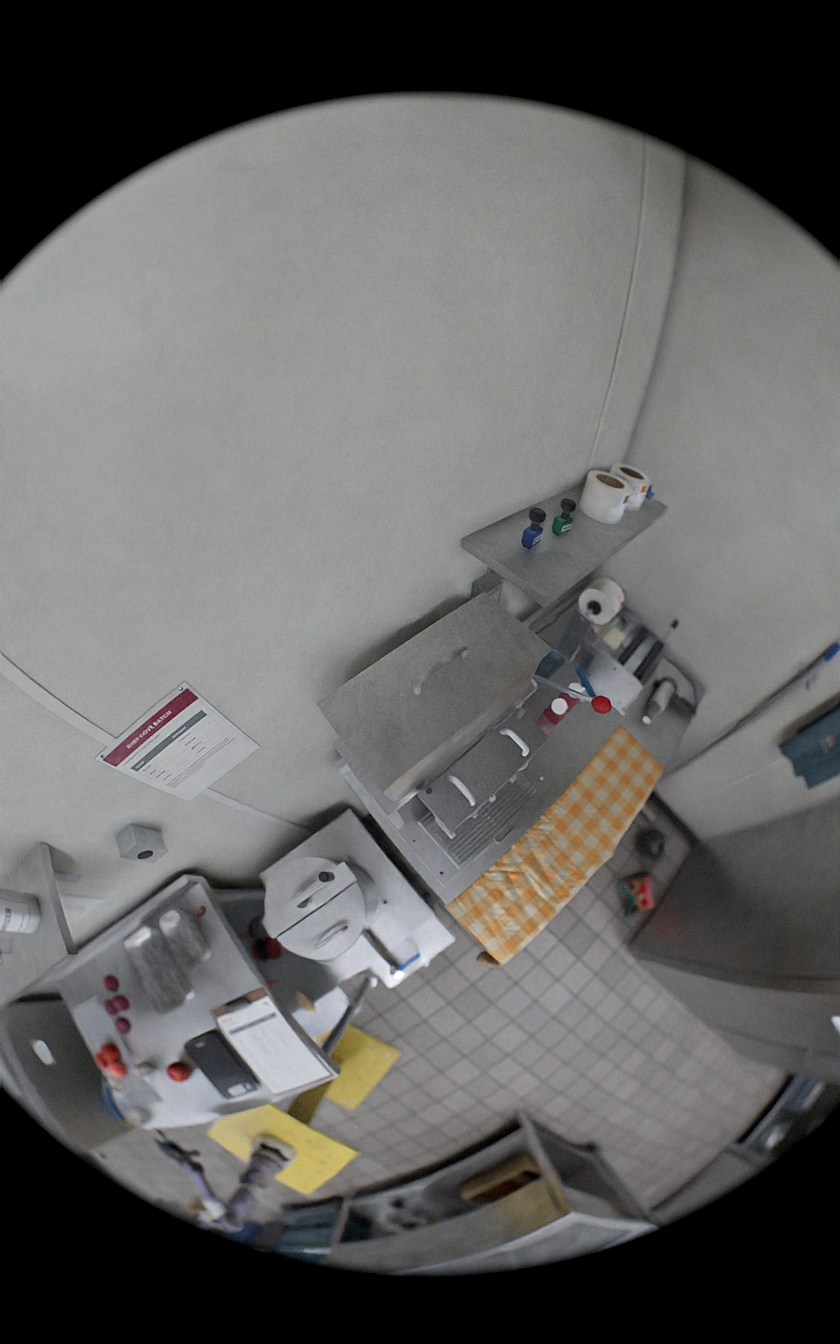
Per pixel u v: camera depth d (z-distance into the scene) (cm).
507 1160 47.2
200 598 34.9
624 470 71.9
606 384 52.3
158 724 40.6
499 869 77.8
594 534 66.0
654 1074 75.9
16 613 16.2
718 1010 64.2
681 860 148.3
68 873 37.0
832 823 57.0
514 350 35.2
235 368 19.3
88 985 42.9
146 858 48.6
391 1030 109.0
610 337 40.6
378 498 43.7
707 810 131.8
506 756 61.5
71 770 30.8
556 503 72.4
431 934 116.7
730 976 54.7
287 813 94.9
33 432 8.9
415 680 49.1
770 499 52.5
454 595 76.6
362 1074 92.2
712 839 135.5
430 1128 72.2
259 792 75.2
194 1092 32.3
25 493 11.5
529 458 57.8
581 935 133.3
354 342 24.0
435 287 21.9
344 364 25.7
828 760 59.4
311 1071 45.6
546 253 20.7
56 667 23.2
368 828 140.0
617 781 88.9
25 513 12.5
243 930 102.9
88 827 37.9
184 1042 43.1
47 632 20.5
